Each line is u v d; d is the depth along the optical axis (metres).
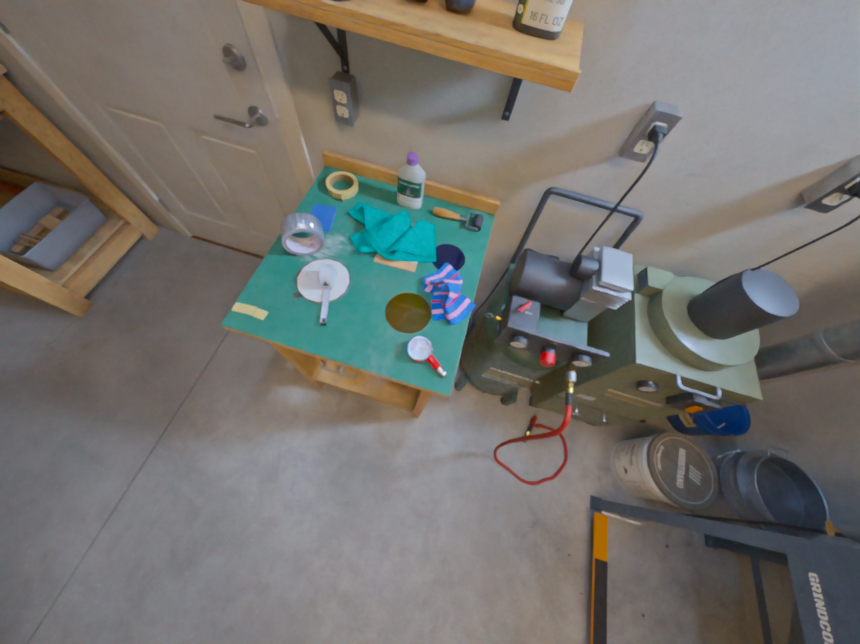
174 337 1.607
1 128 1.463
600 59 0.647
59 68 1.062
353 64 0.787
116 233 1.663
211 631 1.155
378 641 1.189
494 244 1.212
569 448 1.570
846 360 0.853
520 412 1.623
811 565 0.698
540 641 1.238
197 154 1.241
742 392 0.901
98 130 1.285
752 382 0.918
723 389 0.905
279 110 0.946
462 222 1.014
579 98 0.716
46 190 1.605
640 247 1.032
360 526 1.339
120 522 1.264
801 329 1.154
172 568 1.220
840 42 0.542
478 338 1.220
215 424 1.452
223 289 1.751
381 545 1.318
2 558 1.185
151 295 1.692
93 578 1.185
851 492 1.151
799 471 1.239
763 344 1.287
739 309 0.795
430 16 0.553
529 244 1.160
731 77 0.616
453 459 1.492
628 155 0.746
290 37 0.774
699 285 0.981
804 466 1.300
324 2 0.515
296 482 1.385
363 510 1.366
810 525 1.182
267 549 1.274
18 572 1.172
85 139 1.357
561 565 1.353
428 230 0.961
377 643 1.187
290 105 0.921
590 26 0.608
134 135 1.253
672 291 0.959
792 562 0.729
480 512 1.408
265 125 1.020
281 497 1.355
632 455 1.418
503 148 0.868
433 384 0.772
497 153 0.885
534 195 0.971
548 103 0.742
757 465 1.216
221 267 1.809
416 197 0.965
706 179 0.792
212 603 1.188
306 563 1.267
